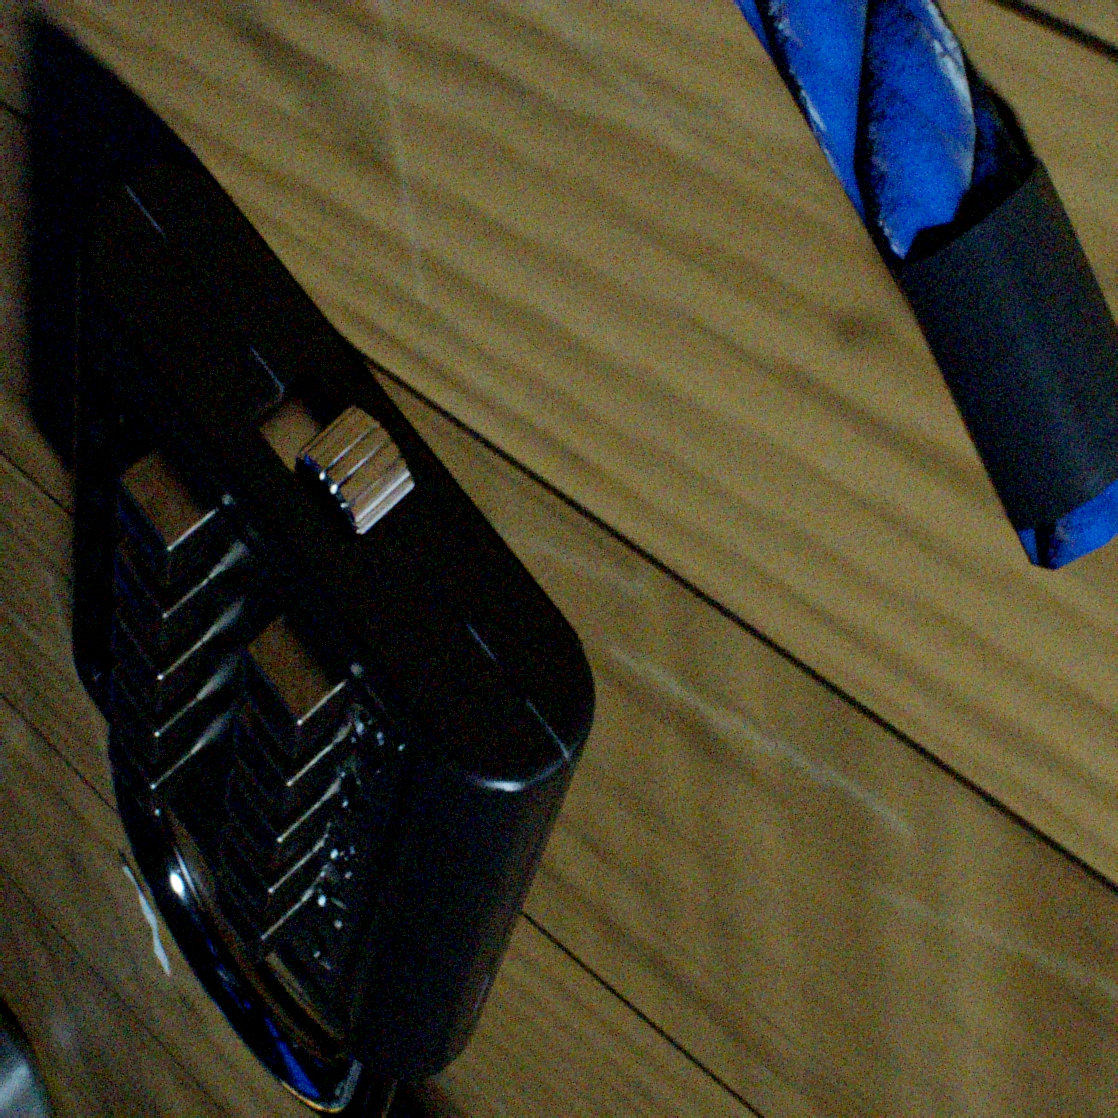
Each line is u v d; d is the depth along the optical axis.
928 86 0.102
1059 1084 0.141
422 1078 0.198
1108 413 0.103
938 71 0.102
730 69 0.119
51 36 0.181
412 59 0.142
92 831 0.278
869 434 0.125
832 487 0.130
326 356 0.165
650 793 0.164
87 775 0.268
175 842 0.233
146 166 0.169
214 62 0.162
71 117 0.185
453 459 0.163
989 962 0.140
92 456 0.177
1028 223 0.101
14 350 0.220
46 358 0.215
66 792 0.279
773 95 0.118
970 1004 0.144
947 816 0.137
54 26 0.179
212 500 0.163
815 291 0.123
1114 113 0.100
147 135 0.176
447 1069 0.222
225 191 0.170
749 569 0.140
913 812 0.139
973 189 0.102
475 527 0.162
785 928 0.158
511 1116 0.215
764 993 0.165
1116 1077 0.136
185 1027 0.288
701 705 0.152
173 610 0.169
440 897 0.168
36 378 0.219
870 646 0.134
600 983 0.185
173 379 0.162
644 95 0.126
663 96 0.125
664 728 0.158
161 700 0.178
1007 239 0.101
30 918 0.325
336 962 0.189
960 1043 0.148
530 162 0.138
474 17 0.135
